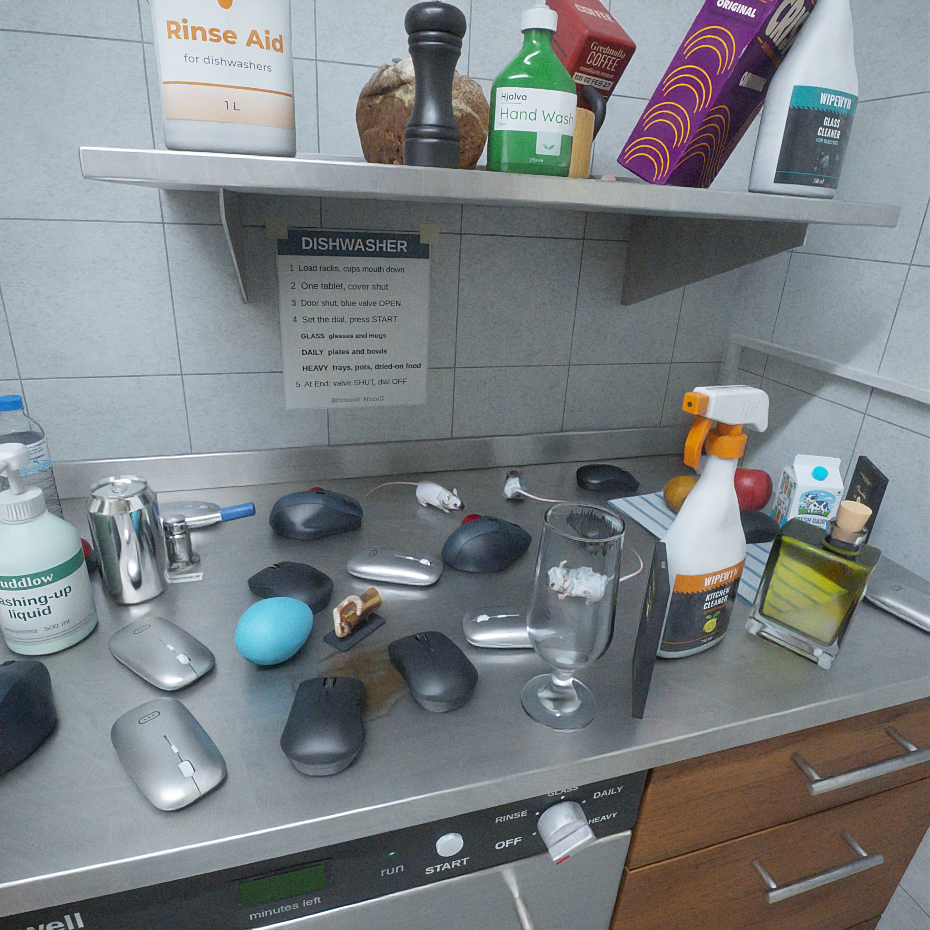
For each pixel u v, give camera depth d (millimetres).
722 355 1092
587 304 978
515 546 749
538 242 917
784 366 958
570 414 1047
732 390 518
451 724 509
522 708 529
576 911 594
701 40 569
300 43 736
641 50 853
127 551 605
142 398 839
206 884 437
